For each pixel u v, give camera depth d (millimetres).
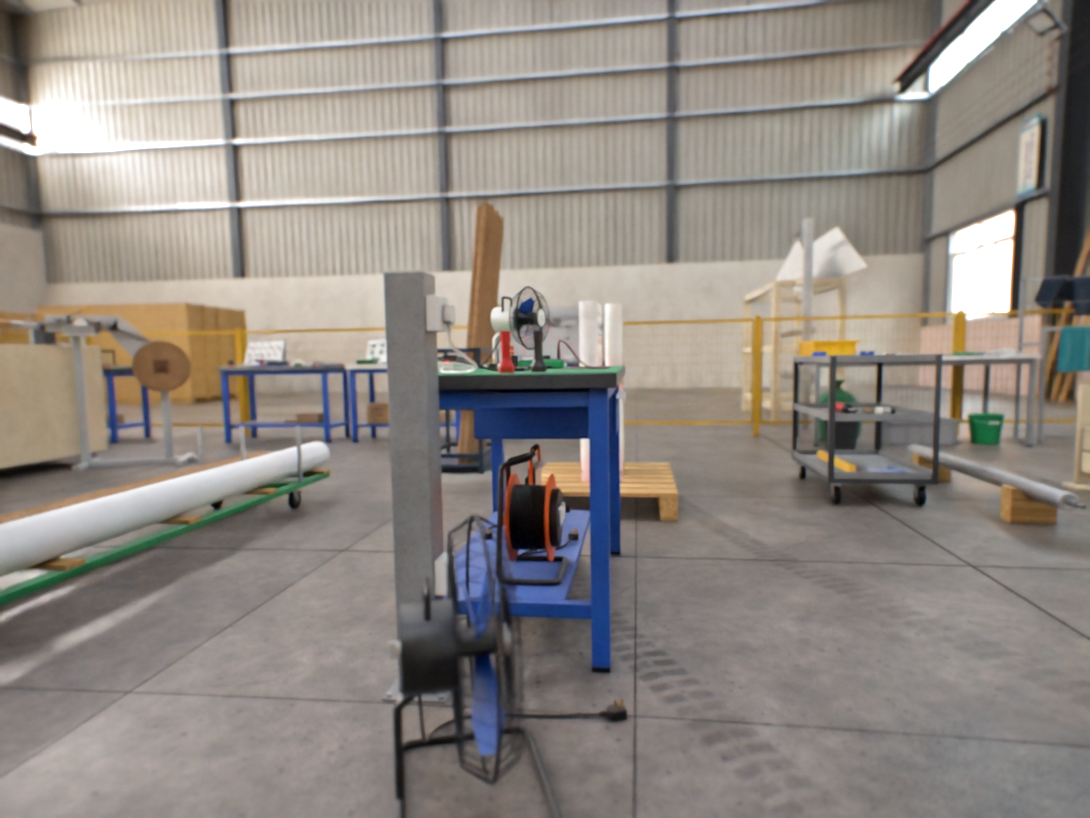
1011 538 3098
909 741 1504
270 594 2511
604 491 1795
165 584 2655
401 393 1664
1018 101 13240
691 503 3910
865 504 3819
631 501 3991
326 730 1583
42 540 2289
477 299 4940
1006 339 13222
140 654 2024
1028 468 4897
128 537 3390
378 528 3459
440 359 2099
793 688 1741
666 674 1824
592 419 1782
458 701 1255
